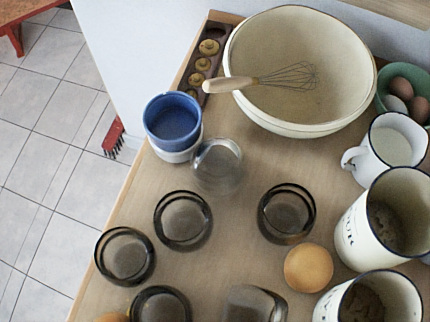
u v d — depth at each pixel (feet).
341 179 2.135
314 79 2.344
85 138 5.554
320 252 1.816
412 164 1.897
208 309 1.860
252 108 1.851
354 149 1.838
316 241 1.996
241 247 1.987
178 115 2.115
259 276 1.926
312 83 2.345
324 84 2.315
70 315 1.832
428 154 2.195
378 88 2.278
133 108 4.421
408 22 1.773
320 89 2.319
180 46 3.081
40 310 4.540
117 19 3.016
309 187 2.117
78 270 4.780
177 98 2.060
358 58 2.101
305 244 1.887
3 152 5.470
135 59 3.478
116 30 3.160
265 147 2.216
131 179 2.139
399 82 2.201
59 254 4.861
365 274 1.447
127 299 1.874
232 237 2.009
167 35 3.006
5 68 6.133
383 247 1.472
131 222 2.041
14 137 5.572
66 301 4.607
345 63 2.197
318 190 2.110
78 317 1.830
